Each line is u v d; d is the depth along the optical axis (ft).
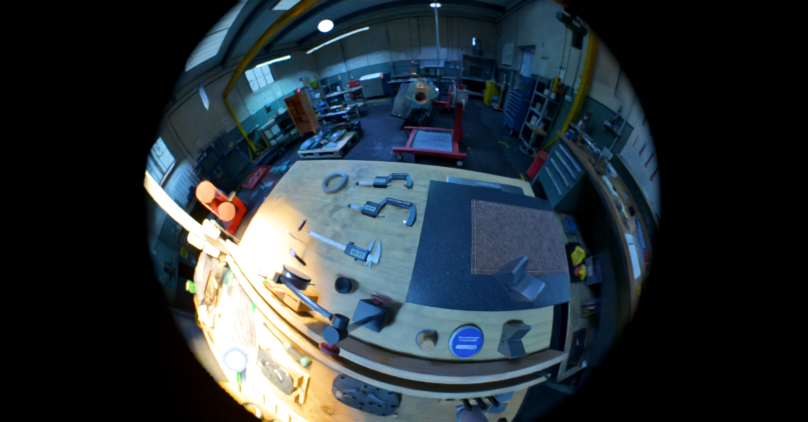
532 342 0.457
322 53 12.429
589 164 1.582
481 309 0.600
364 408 0.299
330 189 1.531
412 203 1.317
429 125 8.787
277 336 0.659
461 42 9.493
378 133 8.637
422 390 0.380
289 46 8.007
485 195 1.081
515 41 4.715
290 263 1.073
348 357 0.476
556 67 2.479
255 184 2.209
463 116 9.772
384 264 1.054
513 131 7.516
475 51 9.343
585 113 1.840
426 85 3.899
